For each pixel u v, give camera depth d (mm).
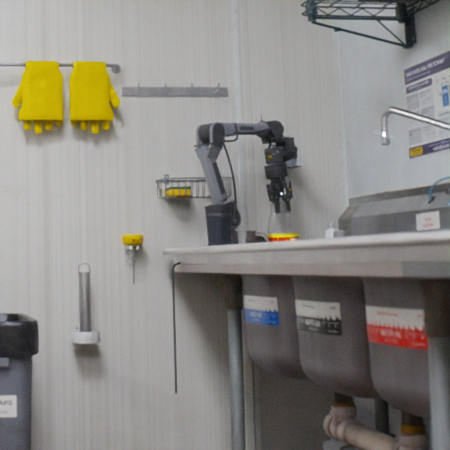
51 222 3706
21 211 3698
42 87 3702
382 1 3334
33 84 3701
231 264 2998
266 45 3930
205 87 3864
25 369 3086
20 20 3811
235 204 3531
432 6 3235
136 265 3724
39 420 3586
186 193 3678
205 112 3853
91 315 3672
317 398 3733
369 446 2762
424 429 2565
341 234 3612
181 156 3813
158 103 3834
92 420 3612
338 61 3958
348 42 3879
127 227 3742
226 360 3713
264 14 3950
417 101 3328
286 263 2552
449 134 3120
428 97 3254
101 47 3838
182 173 3803
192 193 3678
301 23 3965
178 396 3668
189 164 3813
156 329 3696
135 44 3858
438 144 3187
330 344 2482
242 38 3921
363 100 3743
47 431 3584
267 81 3908
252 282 3042
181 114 3839
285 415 3706
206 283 3749
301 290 2655
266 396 3708
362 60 3754
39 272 3671
